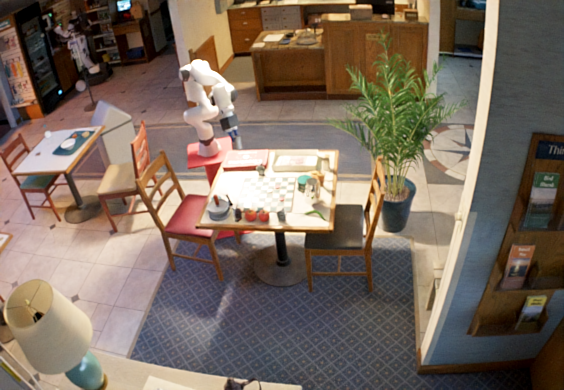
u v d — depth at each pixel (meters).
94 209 3.827
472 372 2.196
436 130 4.407
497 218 1.457
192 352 2.548
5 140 5.637
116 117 3.826
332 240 2.571
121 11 6.919
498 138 1.248
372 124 2.623
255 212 2.360
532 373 2.050
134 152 3.069
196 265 3.170
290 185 2.597
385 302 2.727
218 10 5.819
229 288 2.963
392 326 2.566
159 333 2.680
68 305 1.300
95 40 7.189
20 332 1.113
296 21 6.299
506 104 1.165
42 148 3.471
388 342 2.475
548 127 1.177
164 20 7.756
